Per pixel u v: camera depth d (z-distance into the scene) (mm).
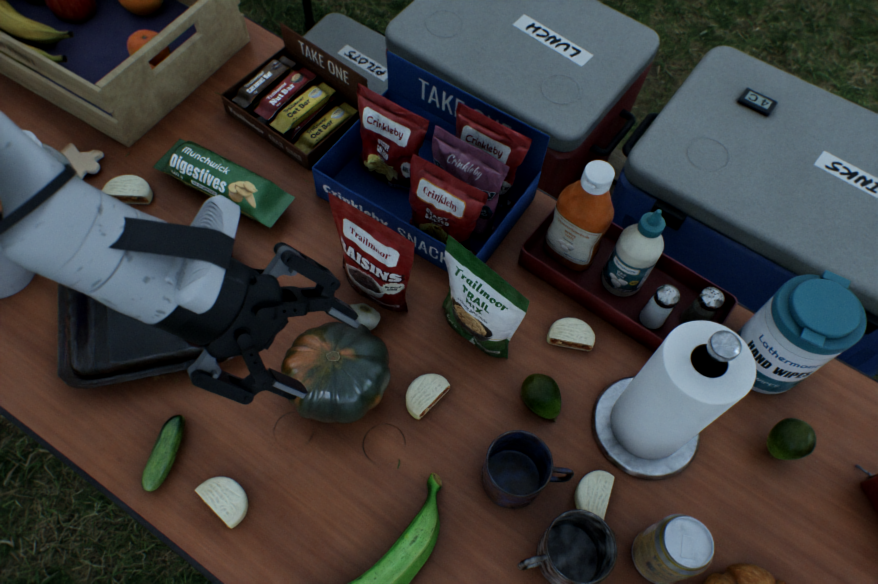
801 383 1033
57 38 1216
